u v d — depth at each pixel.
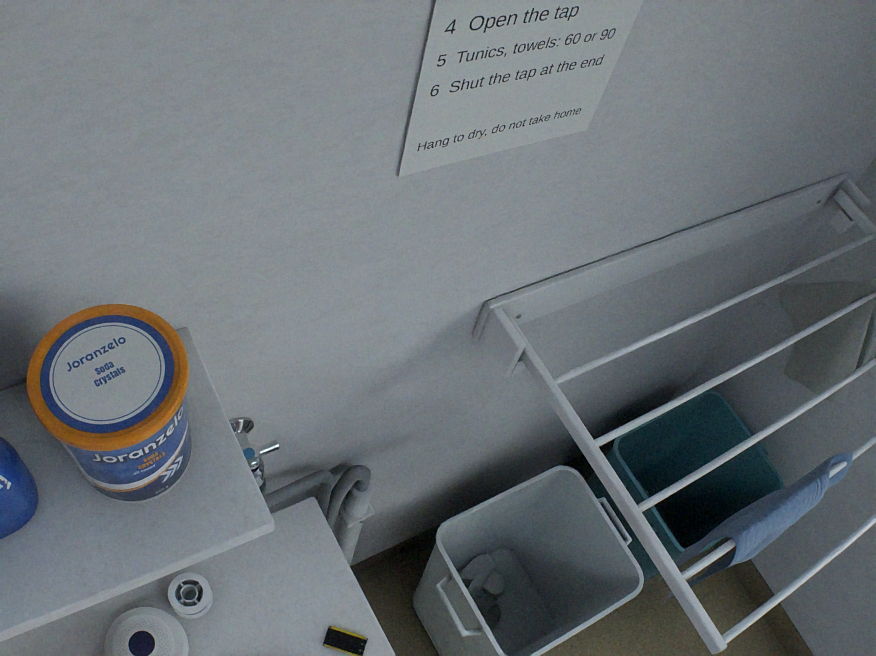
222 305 0.661
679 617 1.926
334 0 0.453
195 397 0.618
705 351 1.803
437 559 1.463
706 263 1.252
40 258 0.499
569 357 1.283
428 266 0.790
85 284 0.546
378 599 1.817
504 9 0.529
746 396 1.791
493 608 1.800
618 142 0.775
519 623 1.812
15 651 0.855
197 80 0.451
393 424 1.118
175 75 0.439
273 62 0.471
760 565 1.921
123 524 0.548
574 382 1.424
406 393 1.045
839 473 0.935
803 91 0.896
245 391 0.810
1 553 0.514
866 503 1.542
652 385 1.797
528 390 1.316
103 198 0.488
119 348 0.490
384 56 0.516
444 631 1.628
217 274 0.622
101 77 0.411
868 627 1.623
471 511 1.461
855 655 1.683
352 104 0.540
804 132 1.007
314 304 0.738
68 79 0.399
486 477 1.691
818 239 1.460
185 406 0.523
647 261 1.061
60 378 0.469
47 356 0.476
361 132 0.570
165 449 0.511
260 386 0.818
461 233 0.769
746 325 1.720
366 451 1.155
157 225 0.537
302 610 0.965
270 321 0.723
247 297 0.671
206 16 0.416
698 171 0.934
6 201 0.444
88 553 0.530
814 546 1.722
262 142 0.525
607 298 1.142
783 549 1.824
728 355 1.805
